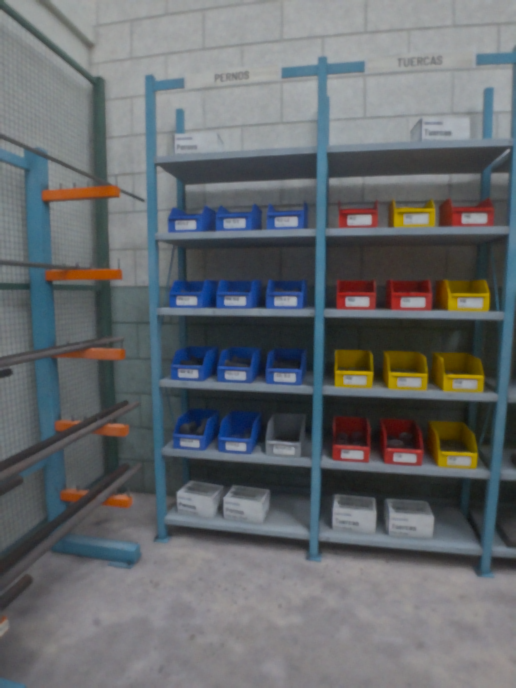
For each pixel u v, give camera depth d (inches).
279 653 51.94
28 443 68.05
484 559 66.10
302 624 56.82
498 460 63.80
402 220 62.76
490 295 76.49
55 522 59.01
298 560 71.20
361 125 76.96
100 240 87.34
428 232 61.57
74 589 63.15
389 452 67.57
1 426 65.90
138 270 88.87
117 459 94.94
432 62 58.33
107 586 64.08
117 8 82.62
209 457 72.79
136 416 93.32
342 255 80.63
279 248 82.79
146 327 90.16
